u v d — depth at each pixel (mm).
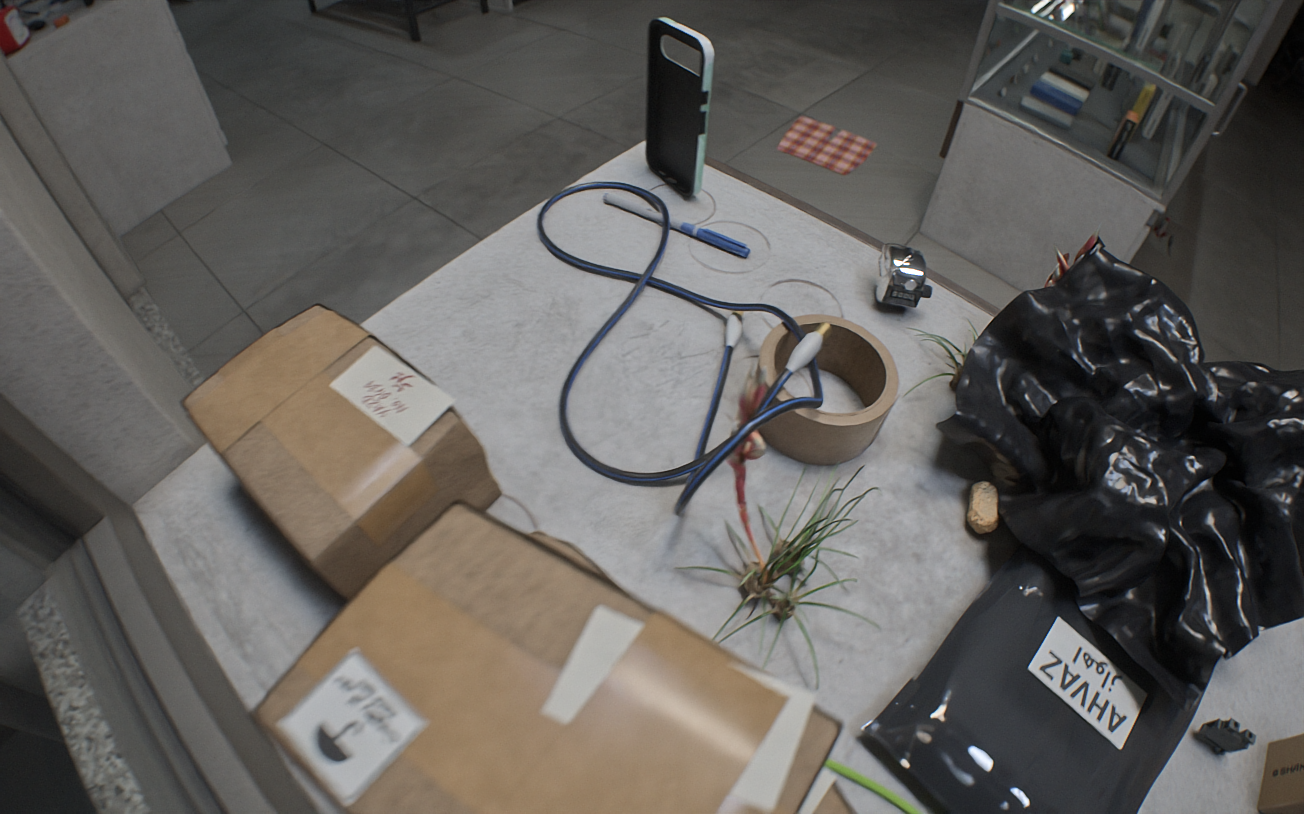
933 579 361
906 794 290
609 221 562
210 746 261
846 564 370
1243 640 249
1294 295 1564
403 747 163
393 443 320
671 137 564
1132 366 330
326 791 157
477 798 156
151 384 416
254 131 2150
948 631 341
